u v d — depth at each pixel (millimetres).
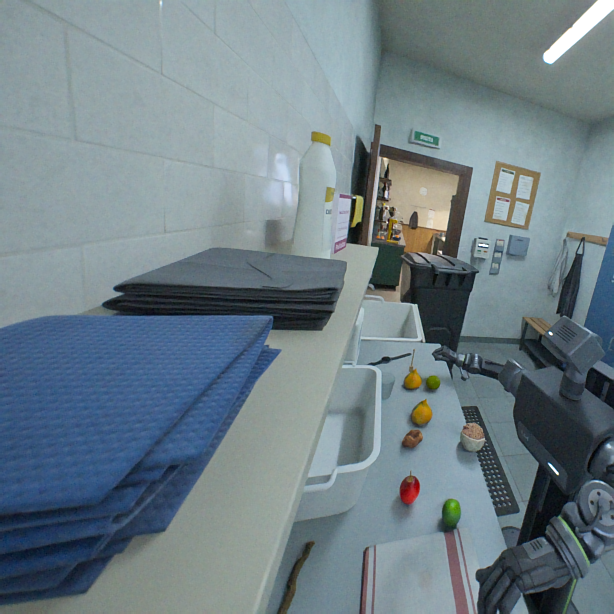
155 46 315
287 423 191
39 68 219
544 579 340
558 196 3365
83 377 147
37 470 102
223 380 166
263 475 154
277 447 172
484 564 566
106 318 199
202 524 128
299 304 316
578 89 2550
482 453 1859
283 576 493
